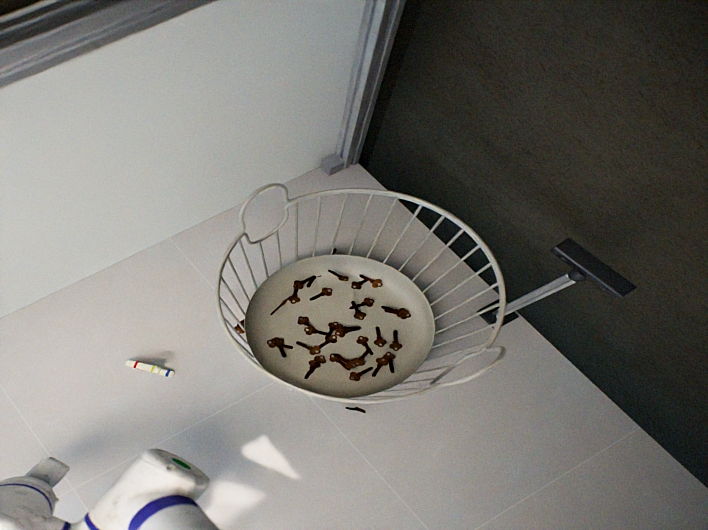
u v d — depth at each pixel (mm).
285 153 989
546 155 1021
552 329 1434
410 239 1071
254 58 693
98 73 583
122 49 570
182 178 883
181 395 971
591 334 1302
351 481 921
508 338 1004
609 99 835
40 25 482
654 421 1337
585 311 1258
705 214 835
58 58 499
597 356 1345
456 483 920
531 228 1212
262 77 739
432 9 1009
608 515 902
